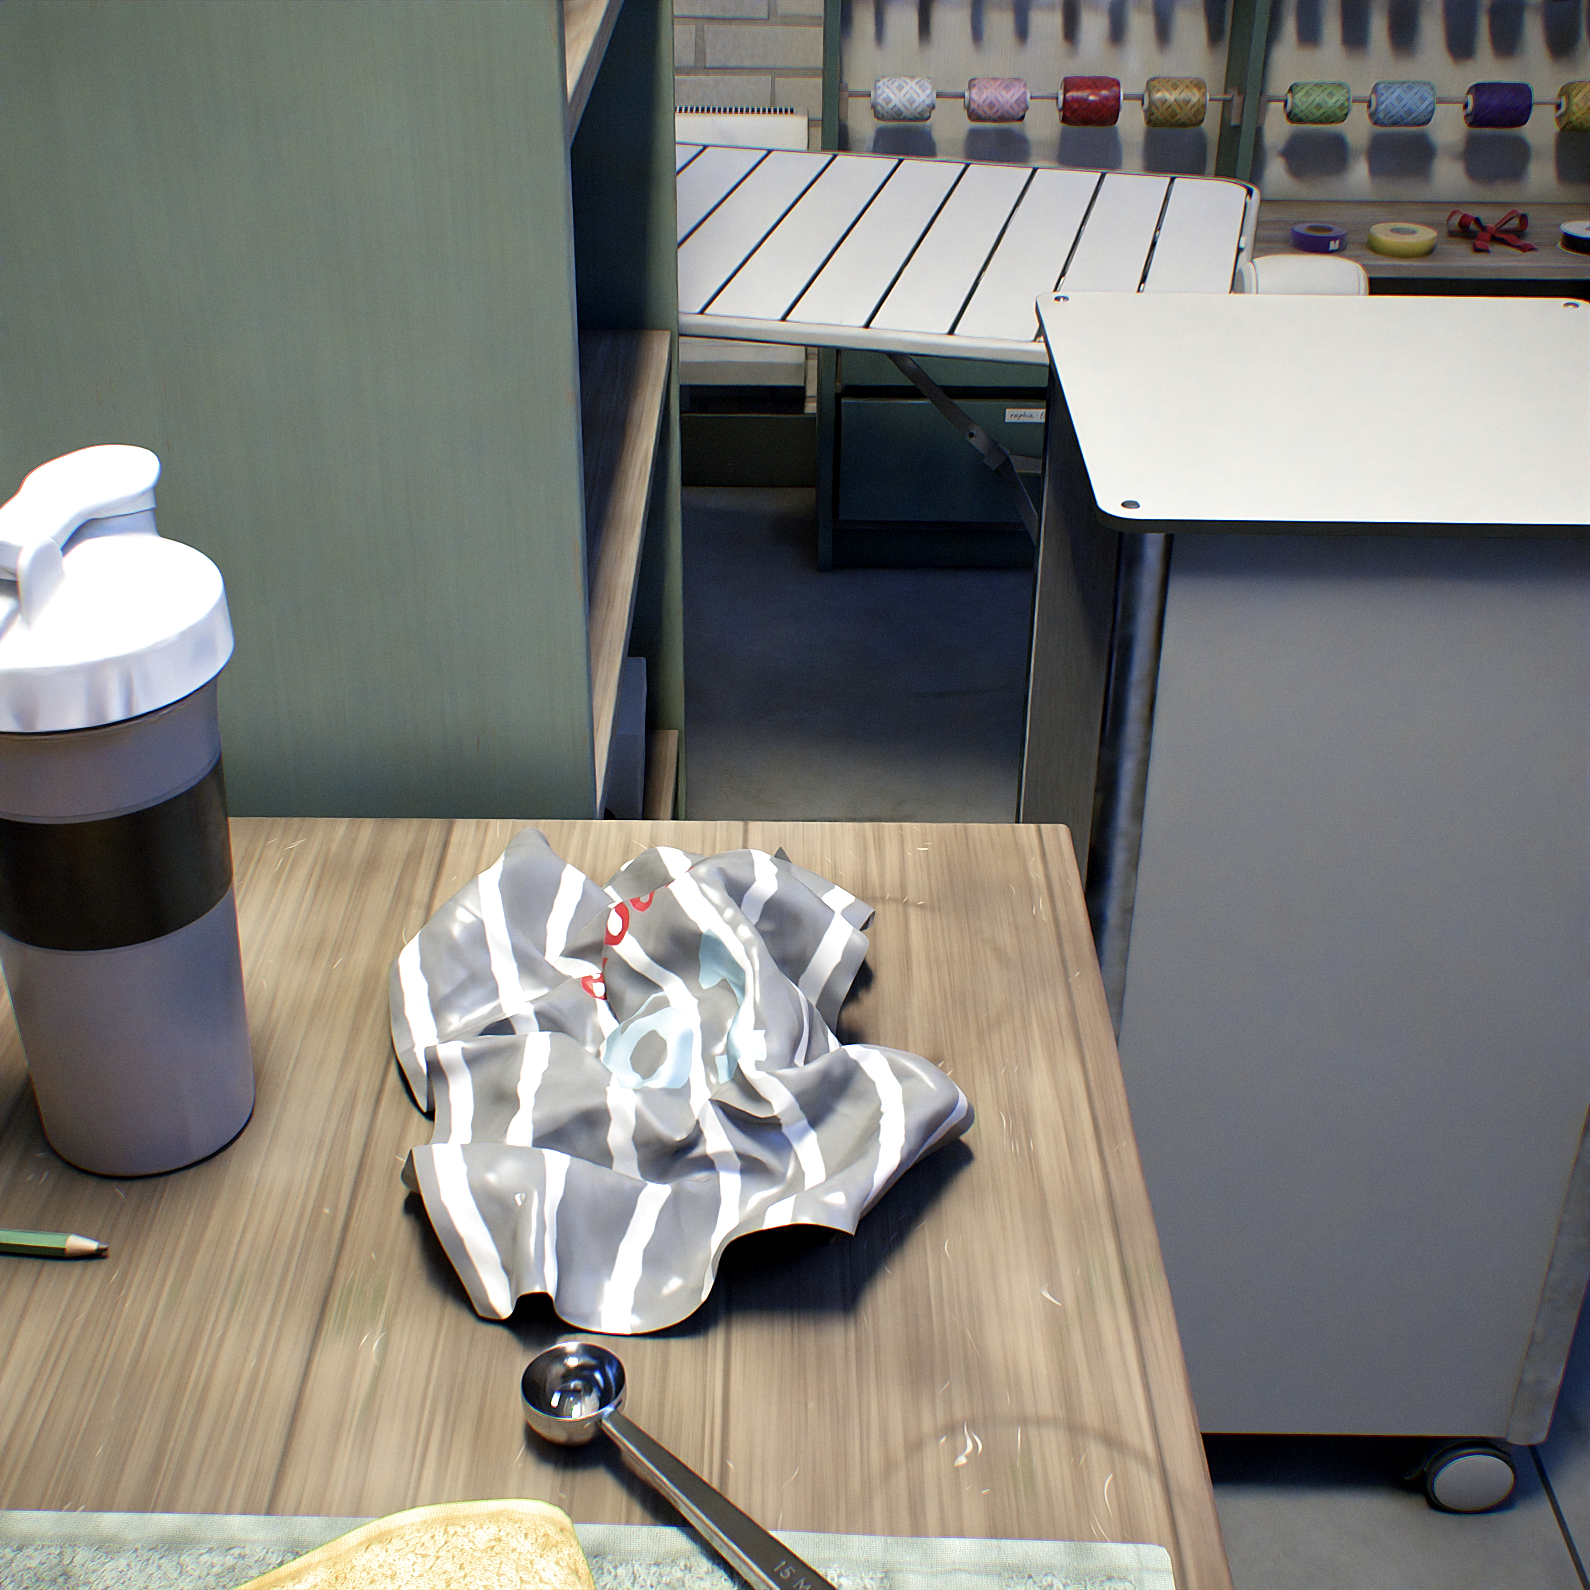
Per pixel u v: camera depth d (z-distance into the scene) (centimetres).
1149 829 141.1
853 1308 67.0
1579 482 134.1
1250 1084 151.7
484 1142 67.7
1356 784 139.3
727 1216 69.8
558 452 87.5
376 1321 66.3
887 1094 71.2
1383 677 135.3
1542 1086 151.7
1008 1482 61.1
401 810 96.0
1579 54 324.4
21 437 87.1
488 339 85.0
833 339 201.8
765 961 72.9
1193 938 145.4
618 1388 62.6
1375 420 143.3
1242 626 133.6
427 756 94.6
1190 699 136.2
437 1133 73.2
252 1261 68.5
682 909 74.7
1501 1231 158.5
